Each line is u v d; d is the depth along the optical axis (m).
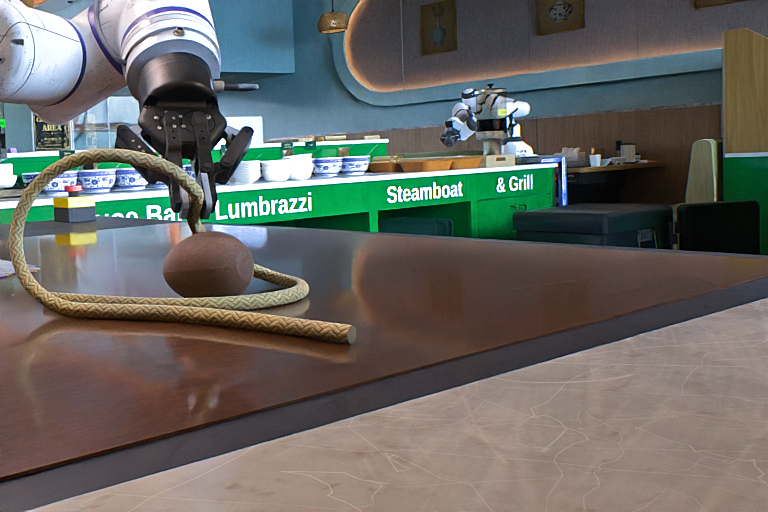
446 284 0.636
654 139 6.060
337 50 8.724
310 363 0.414
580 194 5.809
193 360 0.433
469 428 0.196
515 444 0.184
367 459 0.179
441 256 0.804
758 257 0.707
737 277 0.603
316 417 0.334
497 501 0.155
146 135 0.703
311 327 0.466
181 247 0.590
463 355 0.416
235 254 0.567
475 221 4.140
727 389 0.216
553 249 0.816
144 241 1.115
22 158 3.540
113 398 0.369
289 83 9.505
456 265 0.737
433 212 4.331
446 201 4.017
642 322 0.478
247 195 3.354
